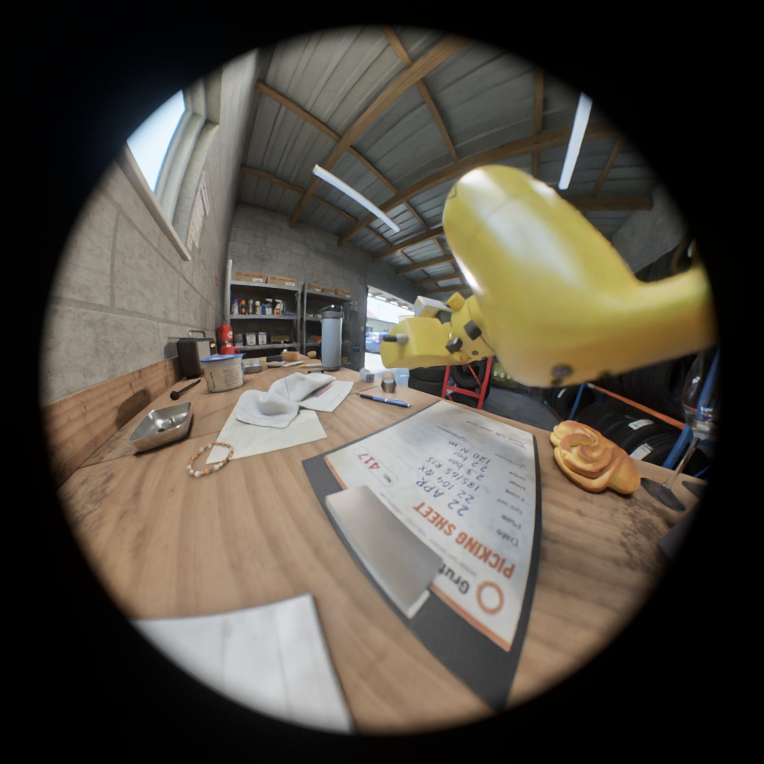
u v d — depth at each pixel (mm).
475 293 72
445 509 102
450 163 830
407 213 1769
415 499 114
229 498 83
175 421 140
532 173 552
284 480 121
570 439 118
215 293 904
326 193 1318
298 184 1073
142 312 135
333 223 1953
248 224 1218
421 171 1007
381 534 77
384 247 2802
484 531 77
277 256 1716
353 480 132
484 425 237
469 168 745
